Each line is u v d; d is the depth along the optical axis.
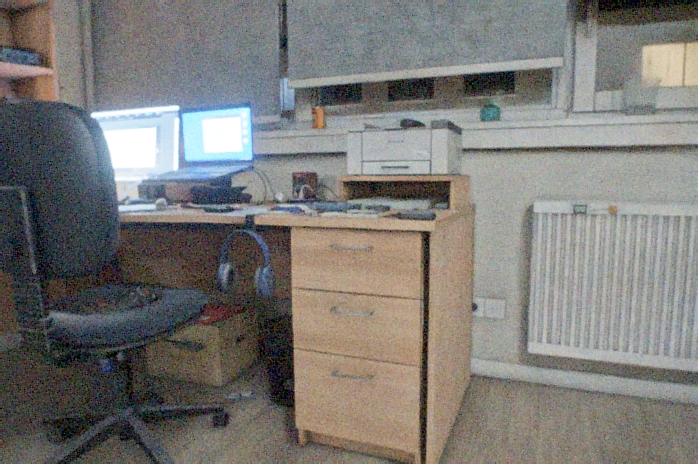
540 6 1.761
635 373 1.818
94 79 2.649
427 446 1.330
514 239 1.933
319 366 1.432
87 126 1.092
